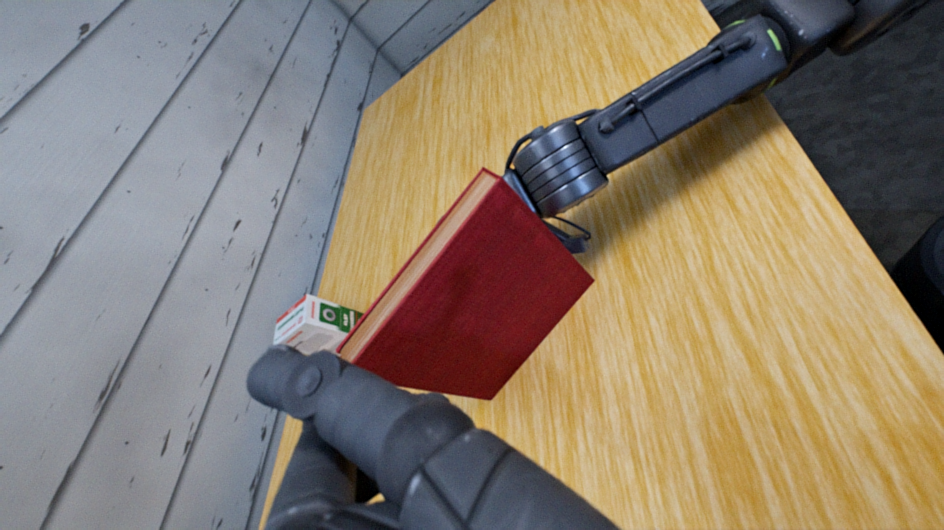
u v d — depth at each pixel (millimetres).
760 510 232
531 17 685
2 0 557
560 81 548
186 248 674
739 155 334
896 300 233
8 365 468
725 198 326
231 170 787
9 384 465
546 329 371
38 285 508
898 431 211
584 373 340
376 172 841
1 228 494
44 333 501
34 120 550
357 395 62
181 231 675
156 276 625
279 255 827
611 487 289
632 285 347
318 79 1089
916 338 221
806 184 291
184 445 594
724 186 331
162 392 589
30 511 452
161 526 546
